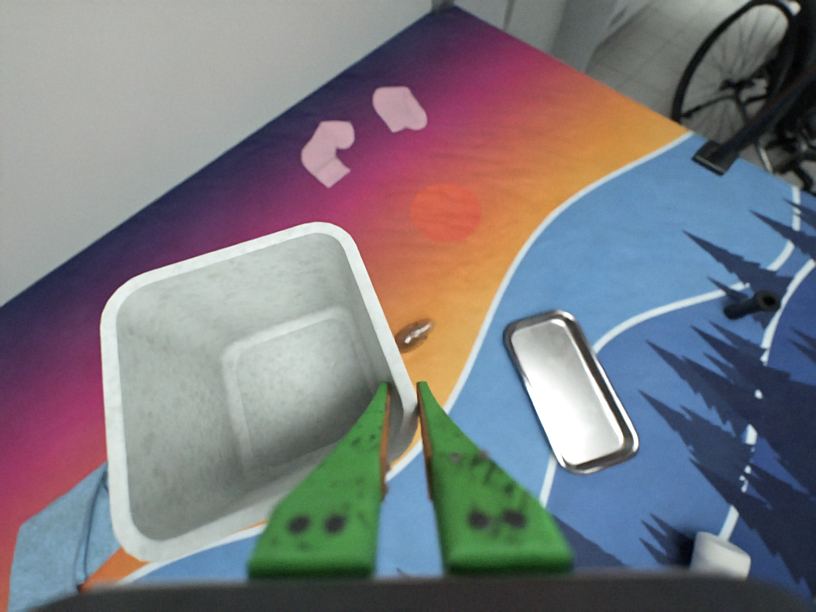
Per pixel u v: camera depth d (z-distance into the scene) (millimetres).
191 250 600
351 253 152
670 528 423
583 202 604
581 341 499
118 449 119
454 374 503
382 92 711
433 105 705
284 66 652
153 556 107
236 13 538
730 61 1808
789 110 1163
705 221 580
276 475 187
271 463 191
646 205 596
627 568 410
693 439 458
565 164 636
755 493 433
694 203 594
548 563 58
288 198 633
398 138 676
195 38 521
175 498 133
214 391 191
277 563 58
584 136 659
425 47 773
